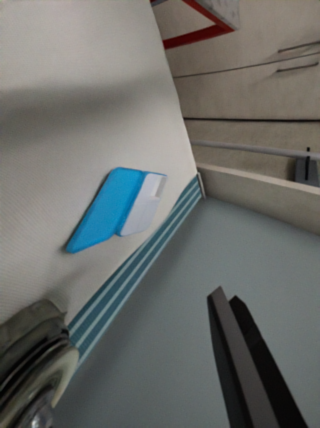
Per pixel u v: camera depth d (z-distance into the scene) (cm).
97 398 22.9
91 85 18.6
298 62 75.7
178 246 34.2
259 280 27.6
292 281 27.1
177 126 30.1
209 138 85.2
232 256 30.9
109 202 20.0
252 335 6.2
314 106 80.7
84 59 18.1
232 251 31.6
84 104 18.1
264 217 36.8
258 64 83.7
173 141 29.6
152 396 22.0
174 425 20.6
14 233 15.7
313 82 76.5
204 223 37.6
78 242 18.0
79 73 17.8
